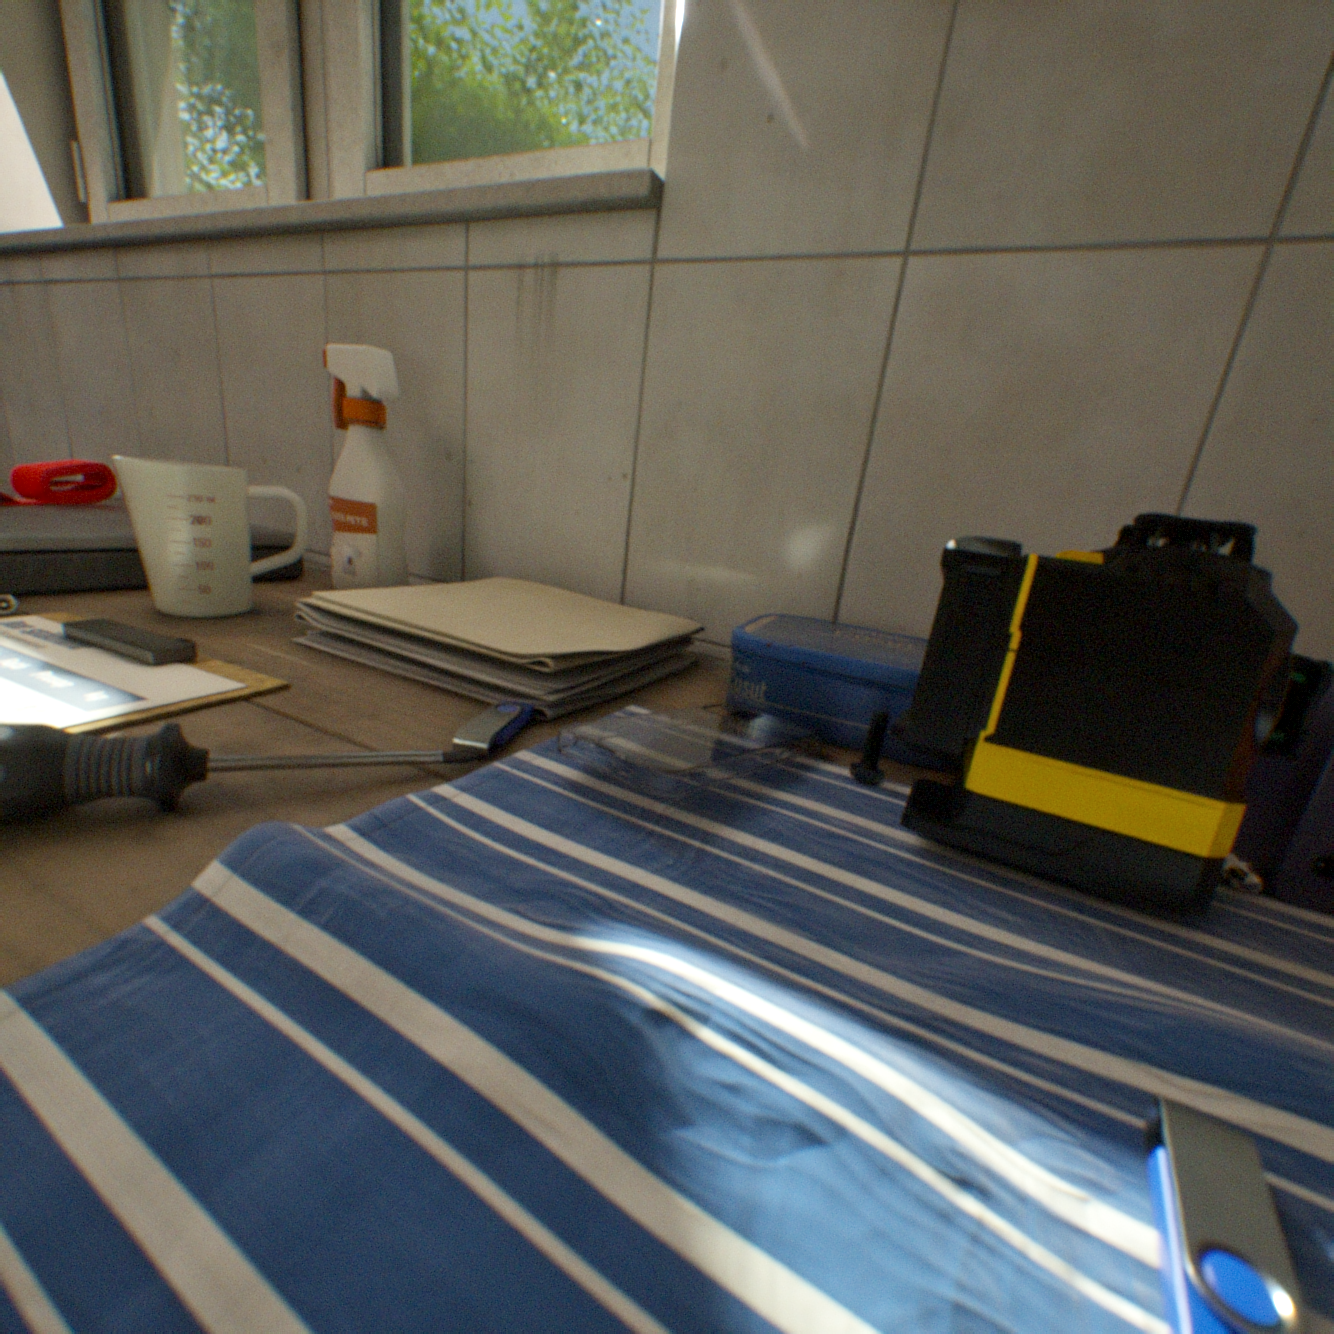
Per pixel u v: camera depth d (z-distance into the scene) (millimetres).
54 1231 106
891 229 431
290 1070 138
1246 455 377
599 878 220
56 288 886
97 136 971
